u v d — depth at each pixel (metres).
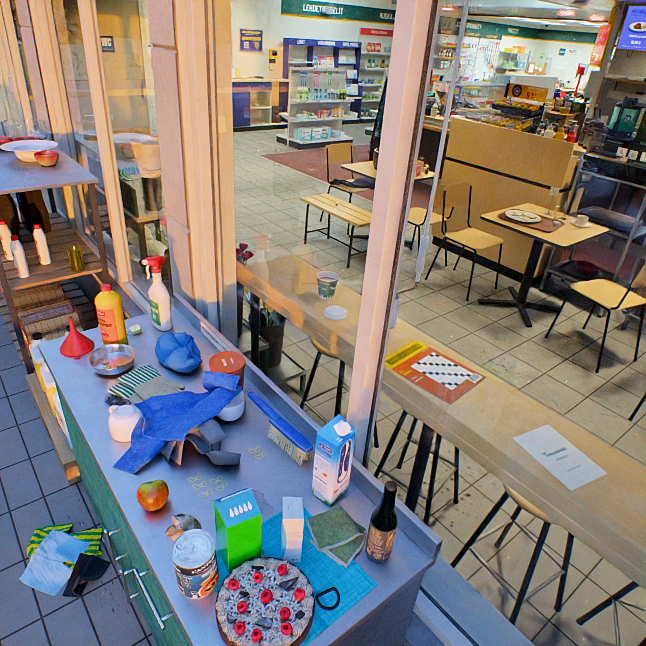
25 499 2.170
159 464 1.313
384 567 1.100
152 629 1.585
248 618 0.942
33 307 3.134
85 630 1.720
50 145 2.829
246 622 0.937
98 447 1.349
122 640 1.702
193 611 0.989
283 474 1.313
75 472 2.249
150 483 1.196
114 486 1.241
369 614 1.017
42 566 1.890
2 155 2.849
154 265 1.756
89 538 2.014
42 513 2.116
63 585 1.851
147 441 1.343
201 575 0.974
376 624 1.141
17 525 2.056
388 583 1.068
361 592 1.046
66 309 2.953
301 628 0.936
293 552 1.076
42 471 2.310
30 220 3.122
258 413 1.512
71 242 3.103
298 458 1.346
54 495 2.200
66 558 1.908
